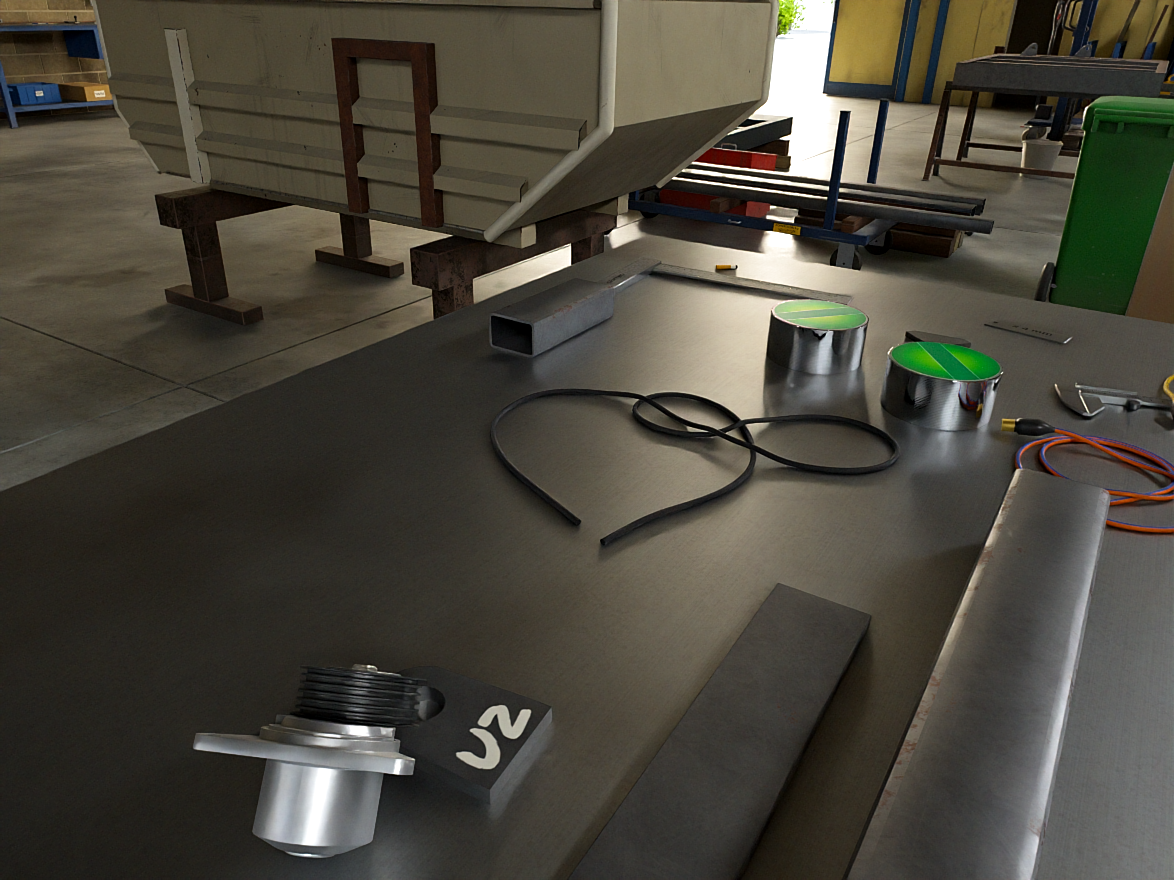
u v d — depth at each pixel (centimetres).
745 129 651.2
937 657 42.1
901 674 49.1
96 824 39.2
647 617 53.2
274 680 47.6
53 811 39.8
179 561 57.4
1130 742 44.9
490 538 60.6
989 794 34.3
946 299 112.4
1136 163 357.9
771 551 59.9
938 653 42.5
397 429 75.5
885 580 57.1
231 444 72.4
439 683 46.3
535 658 49.7
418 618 52.6
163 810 39.9
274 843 35.0
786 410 80.7
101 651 49.4
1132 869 38.2
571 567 57.7
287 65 280.0
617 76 222.2
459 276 281.4
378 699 38.8
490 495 65.8
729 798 40.0
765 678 47.1
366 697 38.6
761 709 45.1
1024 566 48.4
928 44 1206.7
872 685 48.3
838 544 60.8
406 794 41.0
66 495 64.5
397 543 59.8
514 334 96.4
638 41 226.2
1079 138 838.4
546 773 42.3
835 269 124.1
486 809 40.4
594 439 74.5
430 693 46.2
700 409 80.5
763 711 44.9
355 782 35.9
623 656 50.0
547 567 57.6
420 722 43.8
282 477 67.6
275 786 35.5
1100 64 648.4
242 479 67.2
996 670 40.7
